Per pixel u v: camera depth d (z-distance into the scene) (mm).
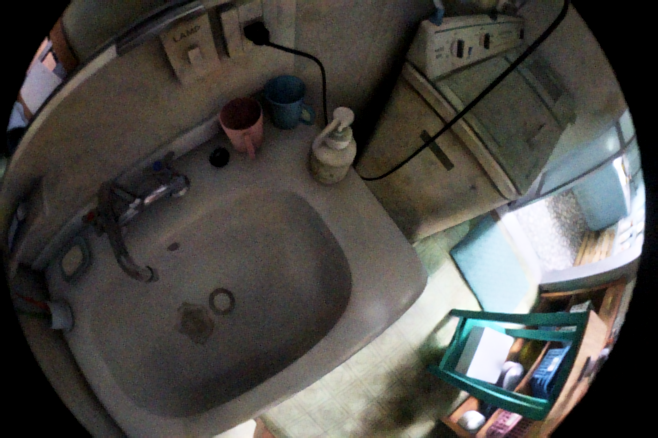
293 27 349
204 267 530
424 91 514
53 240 314
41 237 284
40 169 210
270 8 274
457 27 437
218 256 540
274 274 546
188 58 270
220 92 384
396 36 542
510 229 1350
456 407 1005
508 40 593
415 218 857
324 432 931
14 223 160
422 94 525
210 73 336
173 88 312
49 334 250
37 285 288
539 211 1435
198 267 527
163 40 222
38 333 203
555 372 783
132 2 96
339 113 315
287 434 910
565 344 810
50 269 334
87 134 255
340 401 991
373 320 396
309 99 593
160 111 330
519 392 761
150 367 416
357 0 372
